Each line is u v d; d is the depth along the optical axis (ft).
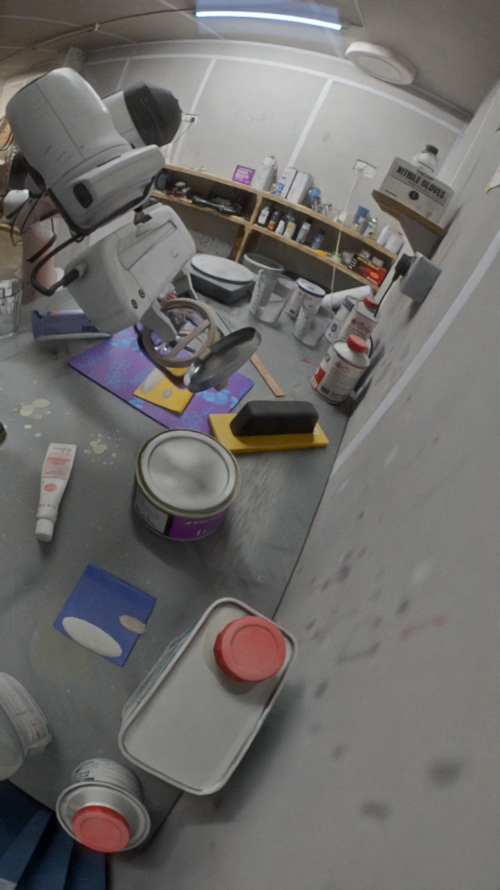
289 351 2.437
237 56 4.767
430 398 0.900
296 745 0.445
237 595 1.137
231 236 9.163
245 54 4.664
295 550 1.345
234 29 3.543
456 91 3.148
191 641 0.525
